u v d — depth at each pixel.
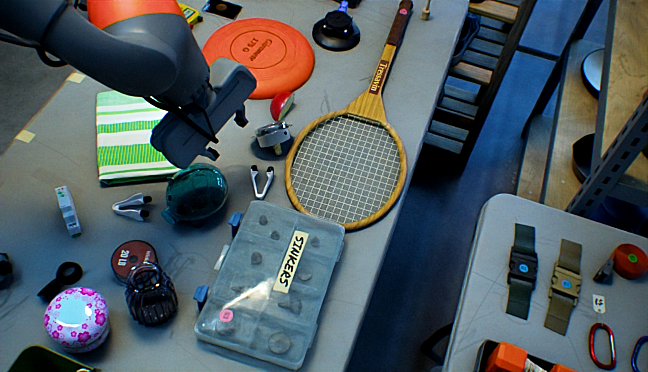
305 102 1.345
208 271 1.089
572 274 1.128
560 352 1.050
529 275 1.119
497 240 1.174
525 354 0.955
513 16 1.703
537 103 2.212
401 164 1.245
